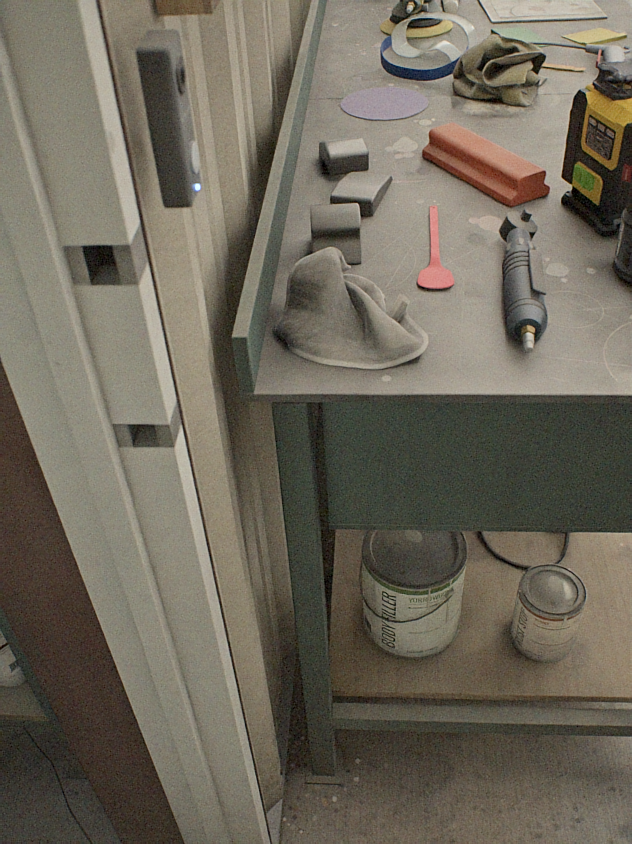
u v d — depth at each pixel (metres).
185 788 1.120
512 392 0.828
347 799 1.435
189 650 0.893
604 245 1.028
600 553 1.531
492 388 0.834
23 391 0.662
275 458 1.331
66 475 0.724
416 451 0.988
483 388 0.835
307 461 0.948
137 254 0.584
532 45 1.367
